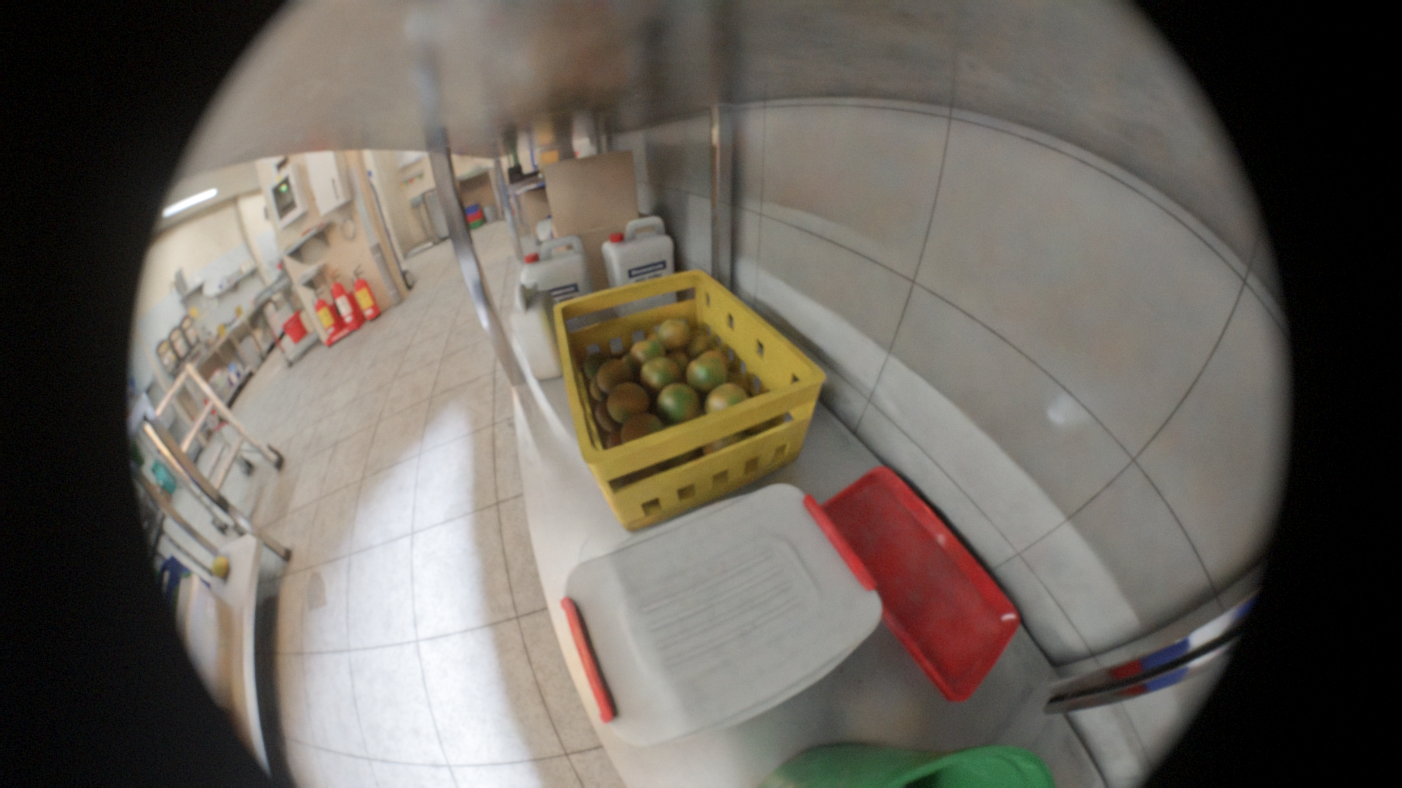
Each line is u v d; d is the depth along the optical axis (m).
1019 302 0.266
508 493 0.703
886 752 0.150
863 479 0.499
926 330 0.414
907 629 0.330
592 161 0.757
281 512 0.473
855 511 0.479
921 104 0.249
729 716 0.197
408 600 0.453
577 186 0.790
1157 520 0.106
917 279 0.396
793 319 0.706
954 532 0.450
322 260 1.144
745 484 0.545
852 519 0.469
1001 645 0.259
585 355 0.733
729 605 0.280
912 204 0.348
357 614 0.374
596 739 0.332
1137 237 0.096
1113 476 0.177
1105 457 0.189
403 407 0.924
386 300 1.709
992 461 0.360
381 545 0.534
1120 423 0.166
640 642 0.250
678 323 0.682
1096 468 0.201
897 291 0.437
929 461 0.478
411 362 1.146
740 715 0.199
